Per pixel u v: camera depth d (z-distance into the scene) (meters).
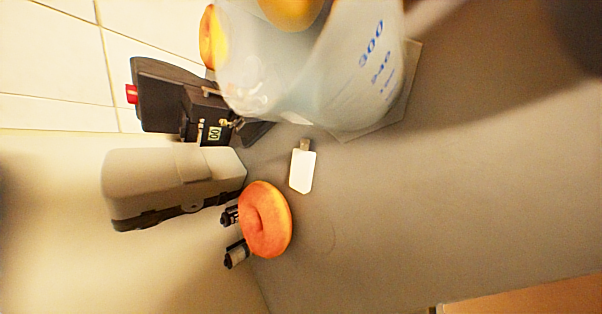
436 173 0.087
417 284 0.097
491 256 0.075
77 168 0.262
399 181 0.100
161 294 0.205
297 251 0.176
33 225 0.195
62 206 0.220
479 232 0.077
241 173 0.234
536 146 0.064
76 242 0.202
